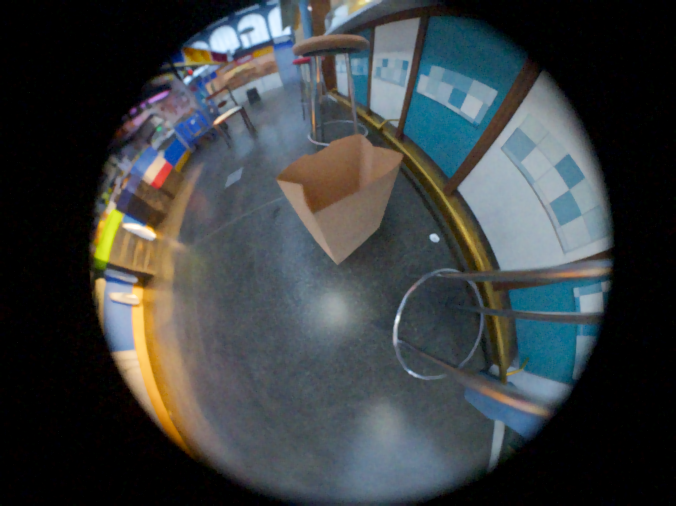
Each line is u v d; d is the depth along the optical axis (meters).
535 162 0.144
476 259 0.424
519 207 0.269
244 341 0.502
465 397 0.344
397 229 0.701
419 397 0.401
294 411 0.375
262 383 0.424
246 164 0.962
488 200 0.405
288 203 0.768
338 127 1.102
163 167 0.644
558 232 0.128
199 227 0.745
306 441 0.284
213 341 0.475
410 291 0.356
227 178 0.918
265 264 0.644
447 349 0.485
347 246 0.533
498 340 0.306
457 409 0.325
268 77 3.004
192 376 0.333
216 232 0.719
